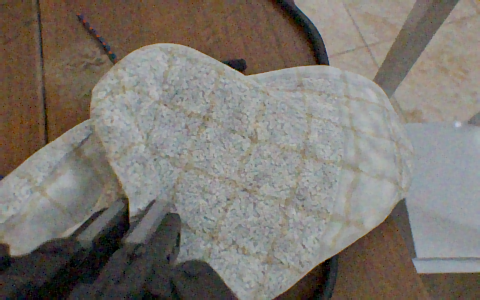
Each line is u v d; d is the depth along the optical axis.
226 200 0.143
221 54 0.211
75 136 0.165
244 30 0.216
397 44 0.605
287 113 0.158
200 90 0.155
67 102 0.207
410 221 0.749
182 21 0.223
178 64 0.156
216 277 0.088
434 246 0.726
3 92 0.213
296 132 0.154
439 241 0.729
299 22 0.209
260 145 0.151
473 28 1.212
